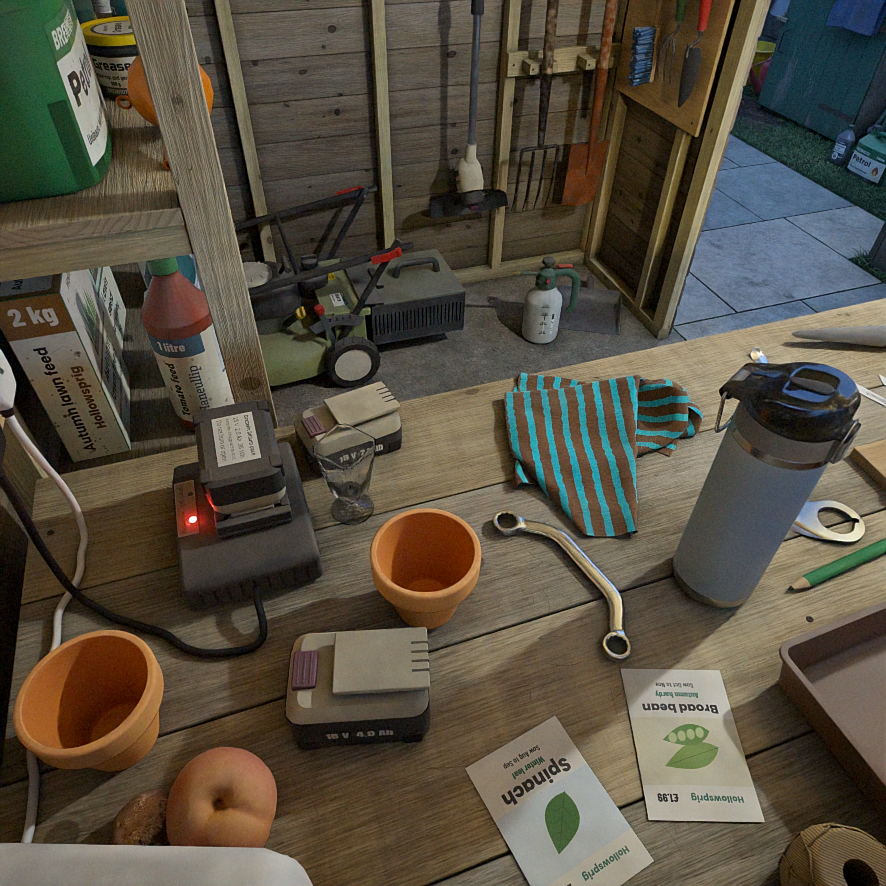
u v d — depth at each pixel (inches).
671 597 26.03
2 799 20.52
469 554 23.90
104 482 29.95
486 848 19.74
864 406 34.43
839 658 24.16
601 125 97.61
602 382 34.09
